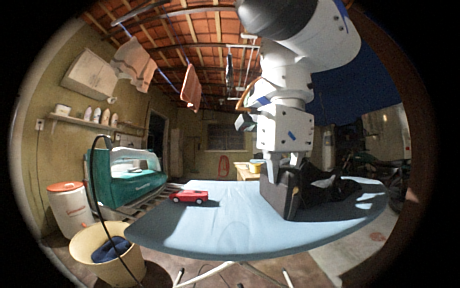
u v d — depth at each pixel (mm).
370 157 868
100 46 529
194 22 594
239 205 204
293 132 144
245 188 316
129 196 153
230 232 119
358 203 117
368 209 87
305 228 104
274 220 139
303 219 127
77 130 665
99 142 999
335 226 87
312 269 308
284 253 77
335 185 165
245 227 129
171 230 113
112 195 126
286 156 3060
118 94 1191
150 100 2057
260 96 169
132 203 164
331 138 2939
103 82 718
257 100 184
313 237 83
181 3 332
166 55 1136
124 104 1369
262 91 162
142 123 1917
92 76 553
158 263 428
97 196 125
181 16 497
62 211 270
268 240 96
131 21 411
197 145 3484
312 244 76
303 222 119
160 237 95
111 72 766
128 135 1566
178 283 290
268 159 154
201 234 113
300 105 134
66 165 530
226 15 501
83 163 751
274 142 135
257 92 175
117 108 1243
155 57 1154
